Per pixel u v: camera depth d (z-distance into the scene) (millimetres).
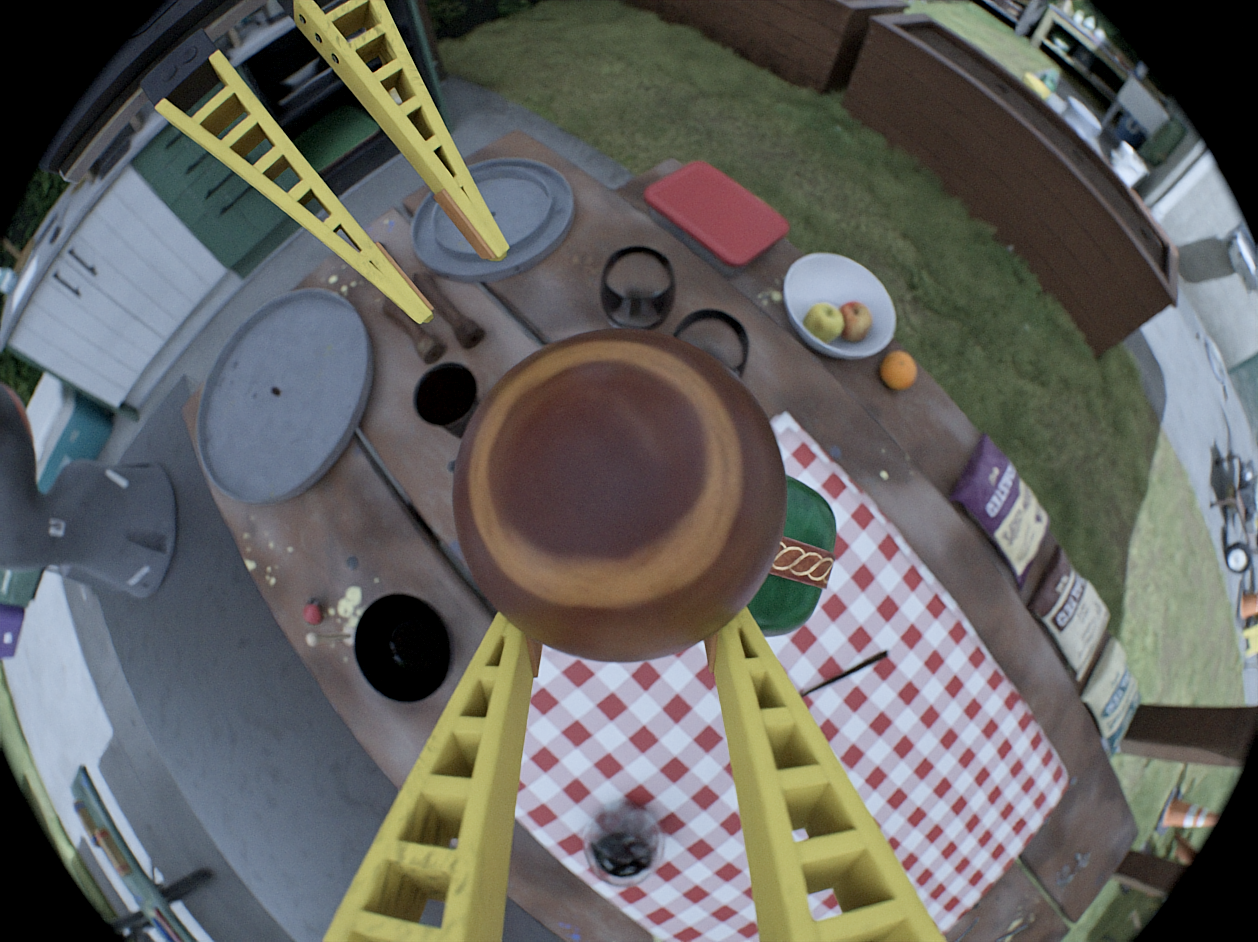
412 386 589
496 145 685
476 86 1742
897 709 509
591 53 1803
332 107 1510
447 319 588
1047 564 849
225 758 529
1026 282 1567
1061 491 1341
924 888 448
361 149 1444
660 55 1770
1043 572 846
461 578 552
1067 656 771
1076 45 2048
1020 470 1353
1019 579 834
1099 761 475
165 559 581
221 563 596
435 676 494
